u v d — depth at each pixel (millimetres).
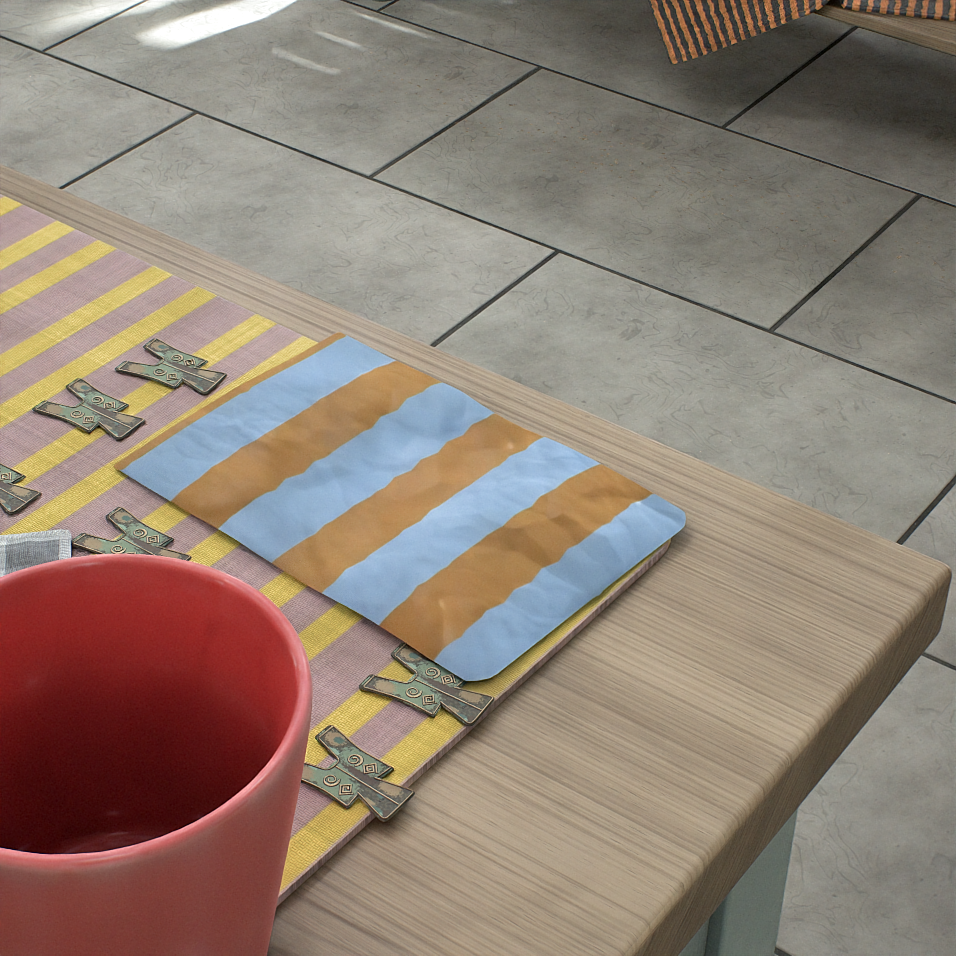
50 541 692
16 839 564
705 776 619
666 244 2604
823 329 2457
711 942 750
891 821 1833
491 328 2446
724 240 2614
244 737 549
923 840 1816
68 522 703
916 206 2690
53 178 2707
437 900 579
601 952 566
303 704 498
